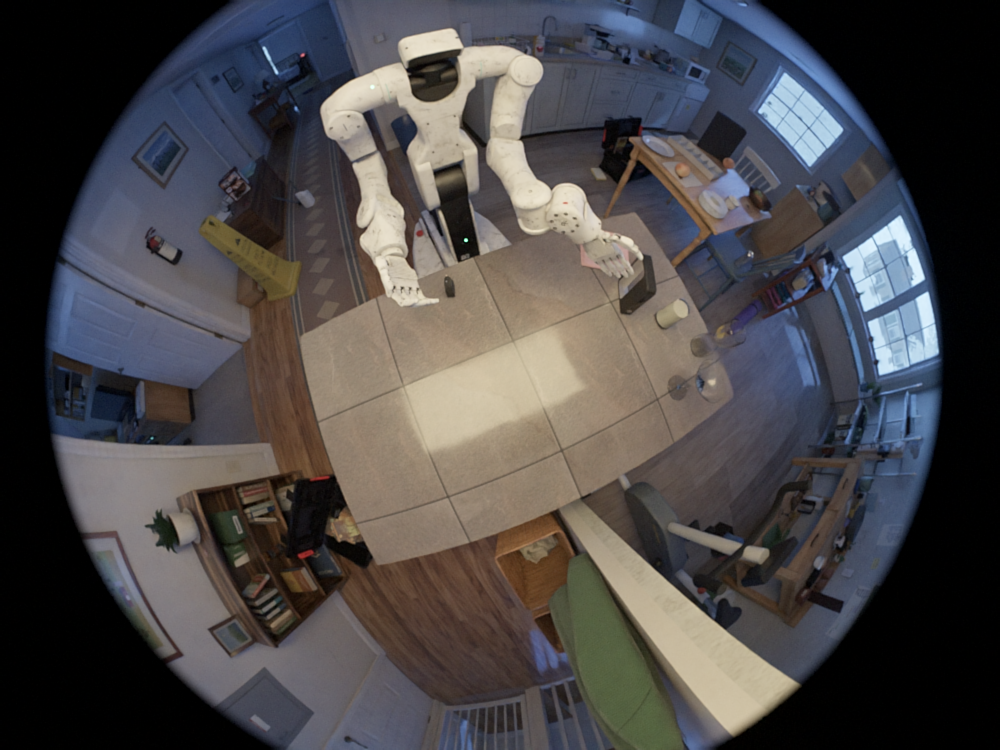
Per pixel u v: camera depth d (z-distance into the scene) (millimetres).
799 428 1395
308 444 1458
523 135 1945
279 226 1758
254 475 1180
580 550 896
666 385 726
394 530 650
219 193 1300
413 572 1294
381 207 524
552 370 740
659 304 780
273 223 1668
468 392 731
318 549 1199
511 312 776
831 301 1257
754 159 992
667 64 1130
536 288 791
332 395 731
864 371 1017
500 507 666
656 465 1414
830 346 1406
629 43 1171
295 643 616
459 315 776
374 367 747
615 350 750
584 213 485
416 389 733
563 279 797
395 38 893
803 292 1227
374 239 503
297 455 1441
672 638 210
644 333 760
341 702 437
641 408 714
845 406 1230
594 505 1378
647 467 1414
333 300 1654
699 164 984
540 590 980
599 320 769
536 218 504
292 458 1436
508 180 540
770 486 1313
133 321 574
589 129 2031
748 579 329
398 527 652
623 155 1857
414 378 740
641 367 739
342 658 783
